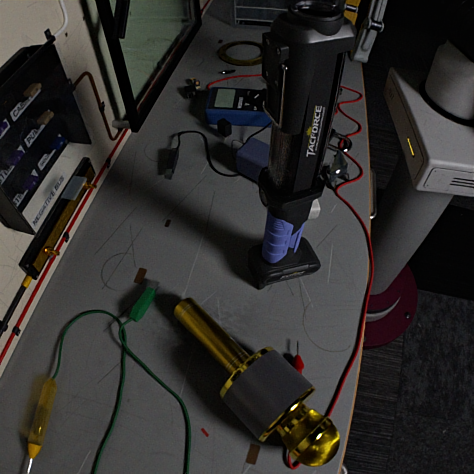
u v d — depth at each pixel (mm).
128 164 646
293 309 446
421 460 897
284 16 210
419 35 2299
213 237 529
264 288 470
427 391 1023
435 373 1049
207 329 413
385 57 2148
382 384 1081
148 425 396
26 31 373
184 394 411
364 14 2566
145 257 529
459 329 1109
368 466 940
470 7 416
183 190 589
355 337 409
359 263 463
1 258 424
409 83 631
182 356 438
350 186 538
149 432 391
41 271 508
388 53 2175
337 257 475
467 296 1169
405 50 2181
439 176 528
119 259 535
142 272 516
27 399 435
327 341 414
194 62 813
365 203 515
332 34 197
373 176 625
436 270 1264
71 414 416
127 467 371
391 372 1096
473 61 478
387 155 1645
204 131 663
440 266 1269
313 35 197
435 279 1244
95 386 433
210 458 363
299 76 219
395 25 2417
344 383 381
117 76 518
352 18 469
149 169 630
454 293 1191
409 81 635
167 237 543
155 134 681
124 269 524
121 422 403
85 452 387
